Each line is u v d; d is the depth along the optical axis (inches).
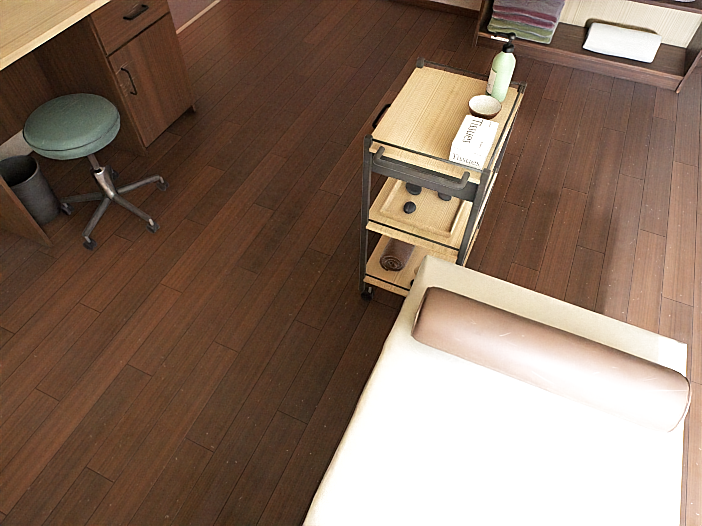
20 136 94.35
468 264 83.32
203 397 69.22
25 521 59.77
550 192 93.68
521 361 43.68
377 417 45.05
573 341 43.70
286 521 59.74
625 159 99.32
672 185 94.78
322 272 82.35
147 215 85.35
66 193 93.68
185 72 100.80
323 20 133.52
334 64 120.45
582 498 40.90
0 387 70.15
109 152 100.82
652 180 95.62
